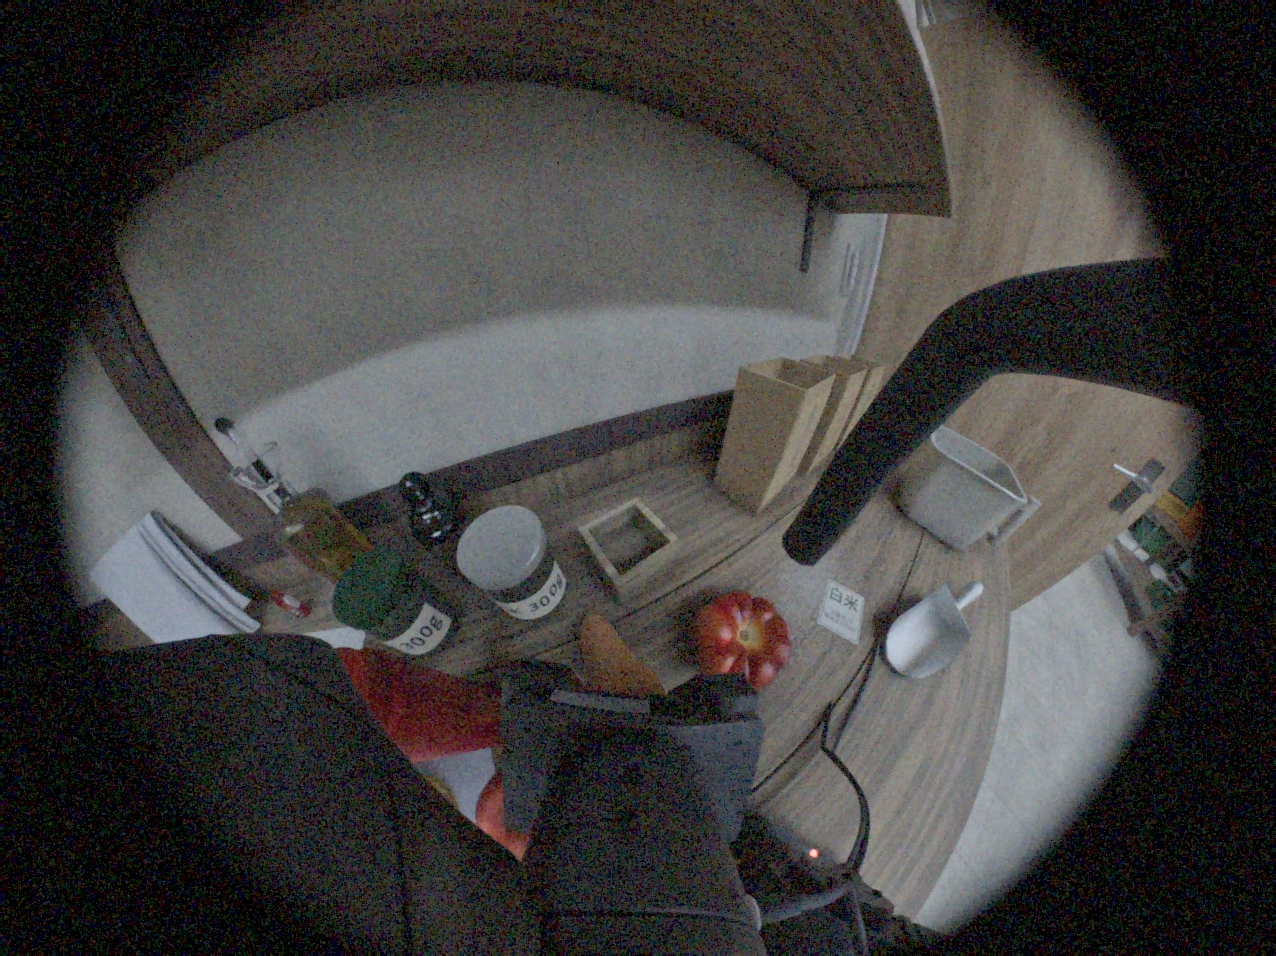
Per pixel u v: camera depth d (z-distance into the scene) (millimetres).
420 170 96
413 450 221
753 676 139
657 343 298
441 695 78
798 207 255
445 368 200
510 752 52
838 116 82
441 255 146
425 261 141
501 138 108
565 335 242
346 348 139
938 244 266
